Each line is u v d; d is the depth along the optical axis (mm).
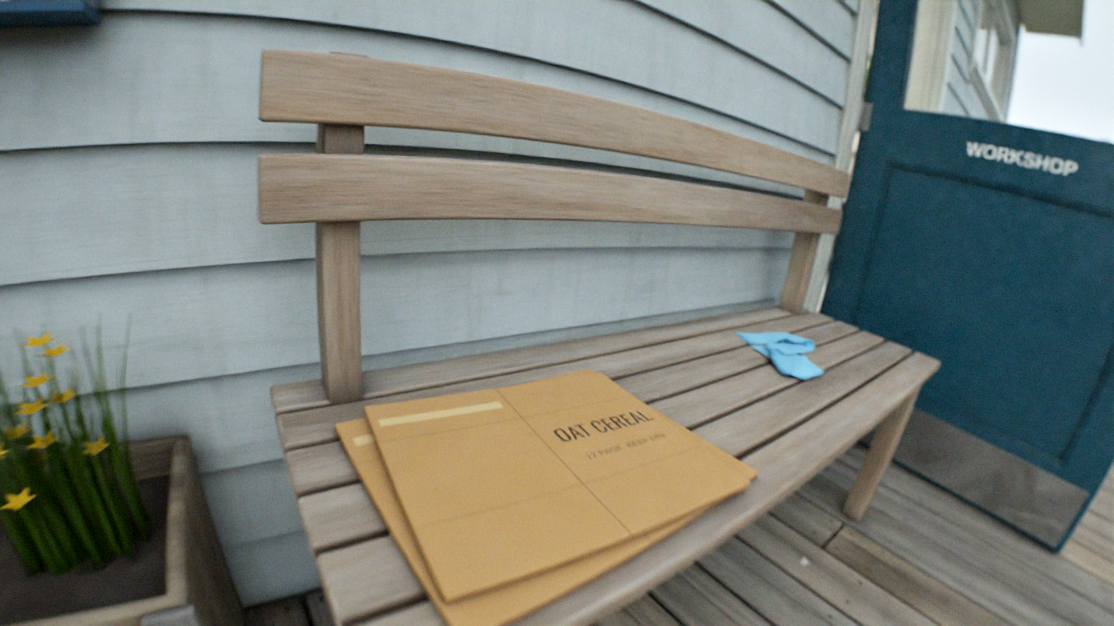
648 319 1055
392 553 355
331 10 497
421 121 485
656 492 447
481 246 741
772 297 1344
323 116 424
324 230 485
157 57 407
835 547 999
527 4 645
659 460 499
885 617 794
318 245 509
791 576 922
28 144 345
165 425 539
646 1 753
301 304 611
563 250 854
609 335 889
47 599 308
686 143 728
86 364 452
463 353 801
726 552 980
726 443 577
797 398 720
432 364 688
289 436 474
